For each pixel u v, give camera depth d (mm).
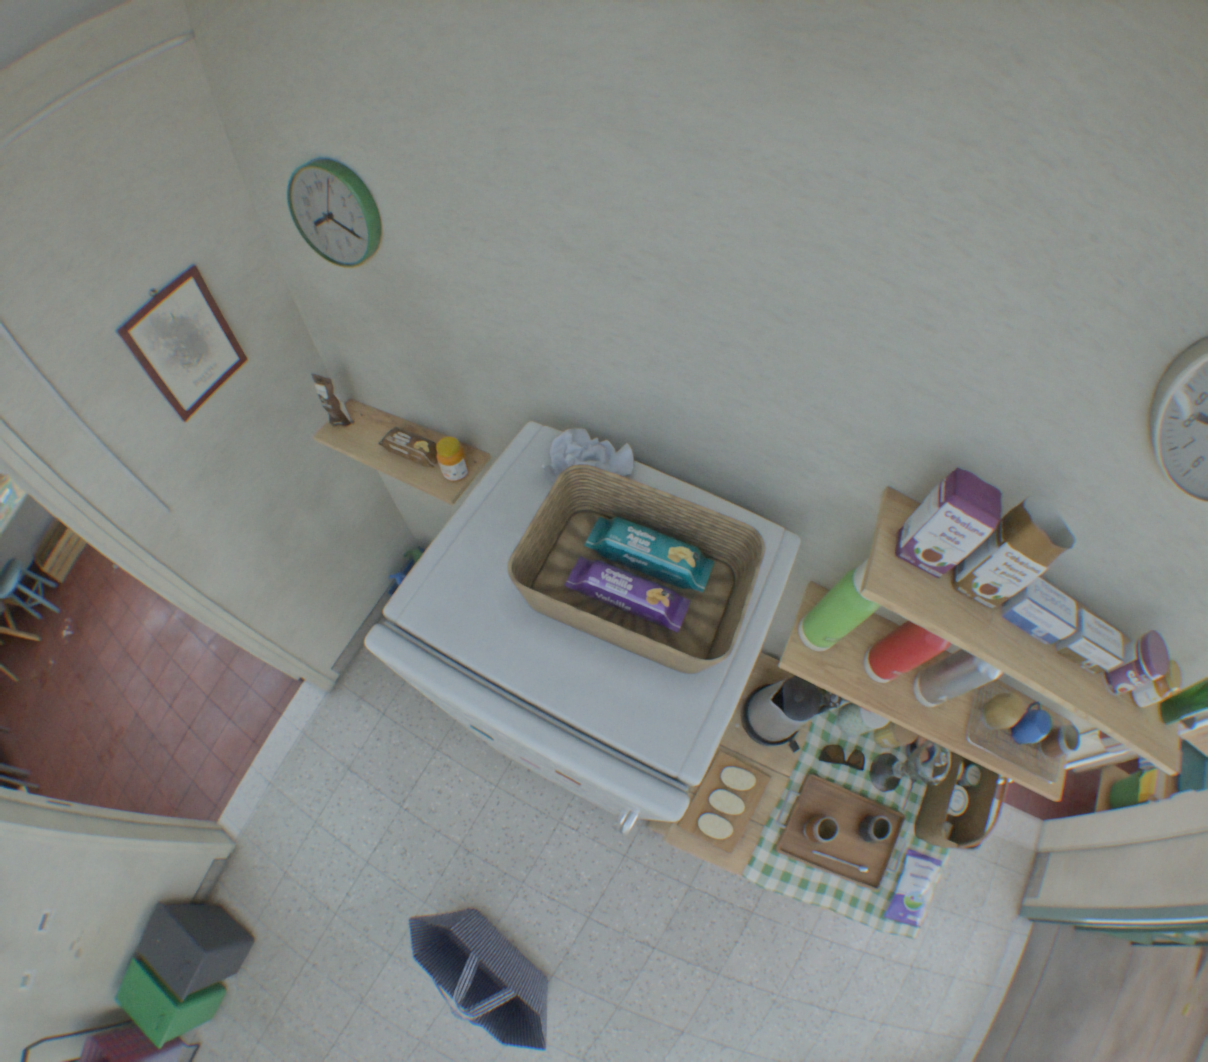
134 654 2236
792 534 875
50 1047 662
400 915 1736
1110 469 455
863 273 502
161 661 2222
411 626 807
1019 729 849
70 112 331
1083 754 948
